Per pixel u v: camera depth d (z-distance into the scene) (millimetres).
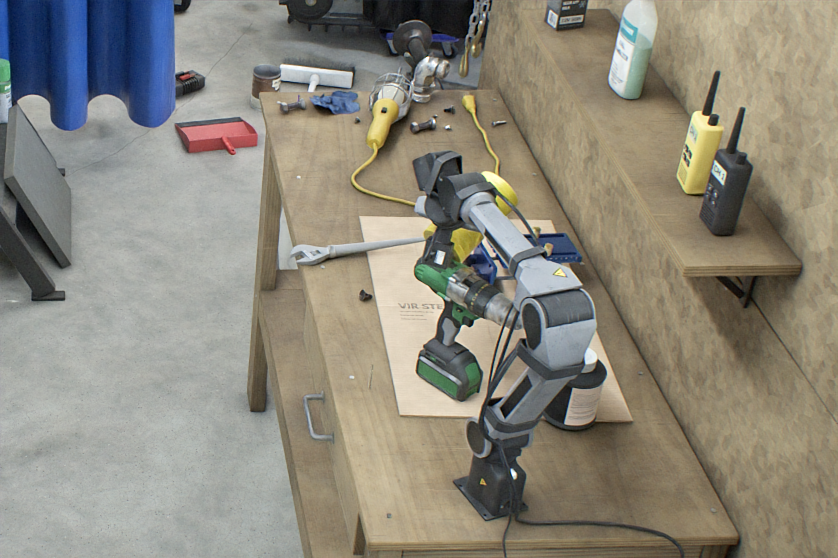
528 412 2064
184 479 3566
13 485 3549
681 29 2358
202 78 5278
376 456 2310
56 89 4819
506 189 2395
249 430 3719
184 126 5057
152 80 4792
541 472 2278
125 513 3467
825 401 1919
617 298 2652
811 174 1948
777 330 2048
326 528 2869
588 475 2272
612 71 2393
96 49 4983
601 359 2512
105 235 4487
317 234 2853
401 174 3046
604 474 2274
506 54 3312
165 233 4496
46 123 5091
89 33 4909
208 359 3966
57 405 3803
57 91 4818
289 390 3229
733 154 1995
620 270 2635
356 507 2253
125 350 4000
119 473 3584
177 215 4584
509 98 3294
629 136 2271
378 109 3162
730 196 1990
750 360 2131
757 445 2112
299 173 3050
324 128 3214
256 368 3695
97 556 3349
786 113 2014
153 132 5036
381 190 2992
